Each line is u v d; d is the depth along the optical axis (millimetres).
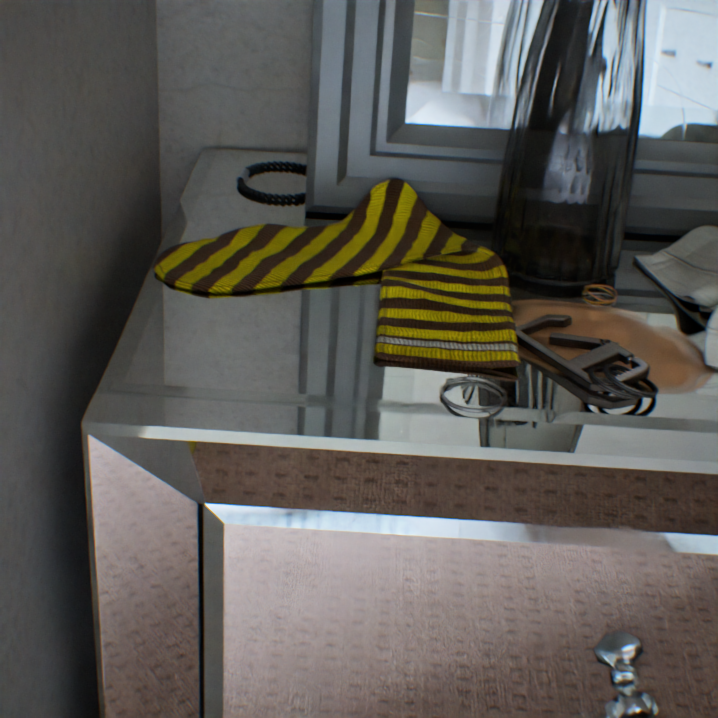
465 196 784
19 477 587
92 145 695
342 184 783
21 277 568
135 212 838
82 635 756
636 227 791
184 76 889
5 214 536
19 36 539
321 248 740
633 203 785
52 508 657
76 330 686
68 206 648
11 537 580
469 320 663
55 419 651
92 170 699
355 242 752
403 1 743
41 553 640
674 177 783
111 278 772
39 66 574
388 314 667
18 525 591
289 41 875
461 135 778
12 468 574
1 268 535
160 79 890
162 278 694
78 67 650
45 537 646
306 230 761
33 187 578
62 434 669
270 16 866
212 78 889
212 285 685
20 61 543
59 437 662
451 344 639
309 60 881
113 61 735
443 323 660
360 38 749
